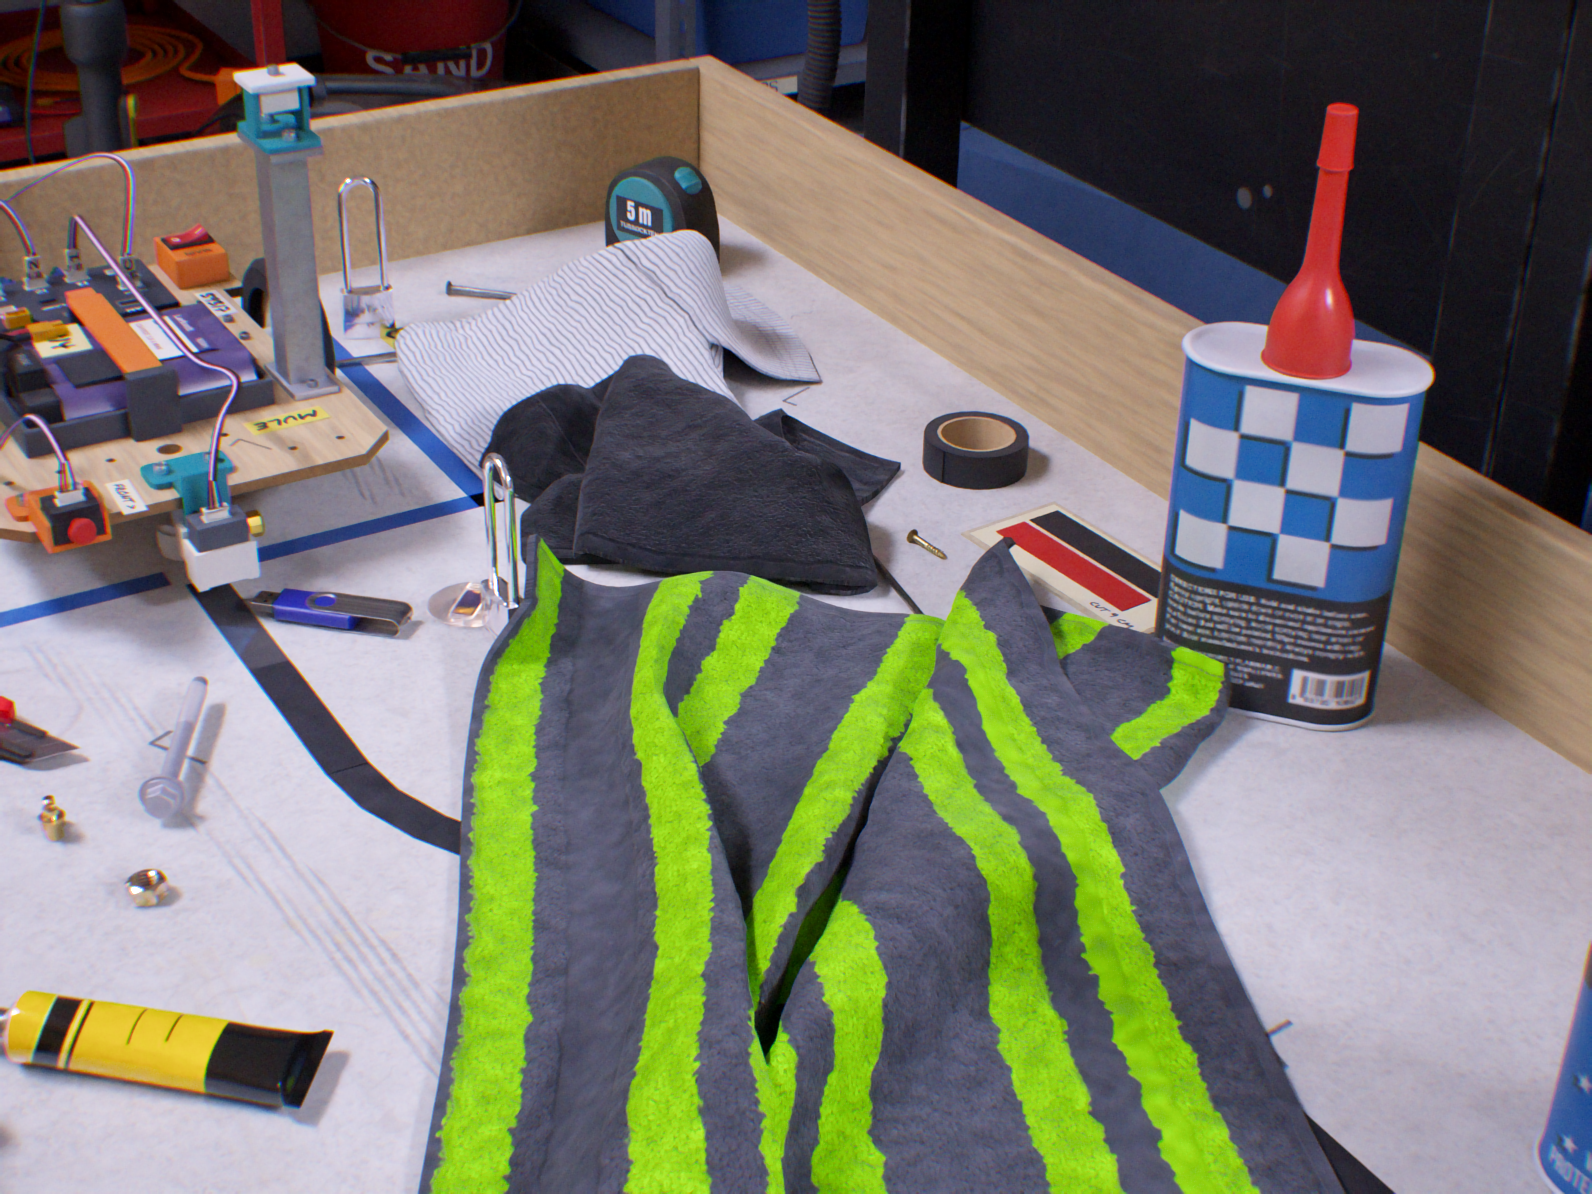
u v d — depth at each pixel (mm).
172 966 856
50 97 2721
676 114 1520
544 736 987
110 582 1101
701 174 1431
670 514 1117
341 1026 829
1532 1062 825
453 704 1015
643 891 874
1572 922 895
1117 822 919
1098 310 1205
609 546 1109
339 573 1113
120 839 924
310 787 958
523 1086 797
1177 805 959
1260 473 962
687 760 921
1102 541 1151
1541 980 864
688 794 903
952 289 1320
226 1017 832
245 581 1104
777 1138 734
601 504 1122
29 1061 798
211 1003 839
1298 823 949
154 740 985
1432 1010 848
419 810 945
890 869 866
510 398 1276
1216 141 1366
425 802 950
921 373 1326
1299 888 911
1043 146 1515
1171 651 1015
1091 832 912
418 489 1190
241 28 3141
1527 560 986
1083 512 1182
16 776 960
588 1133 754
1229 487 970
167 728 994
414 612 1082
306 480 1196
